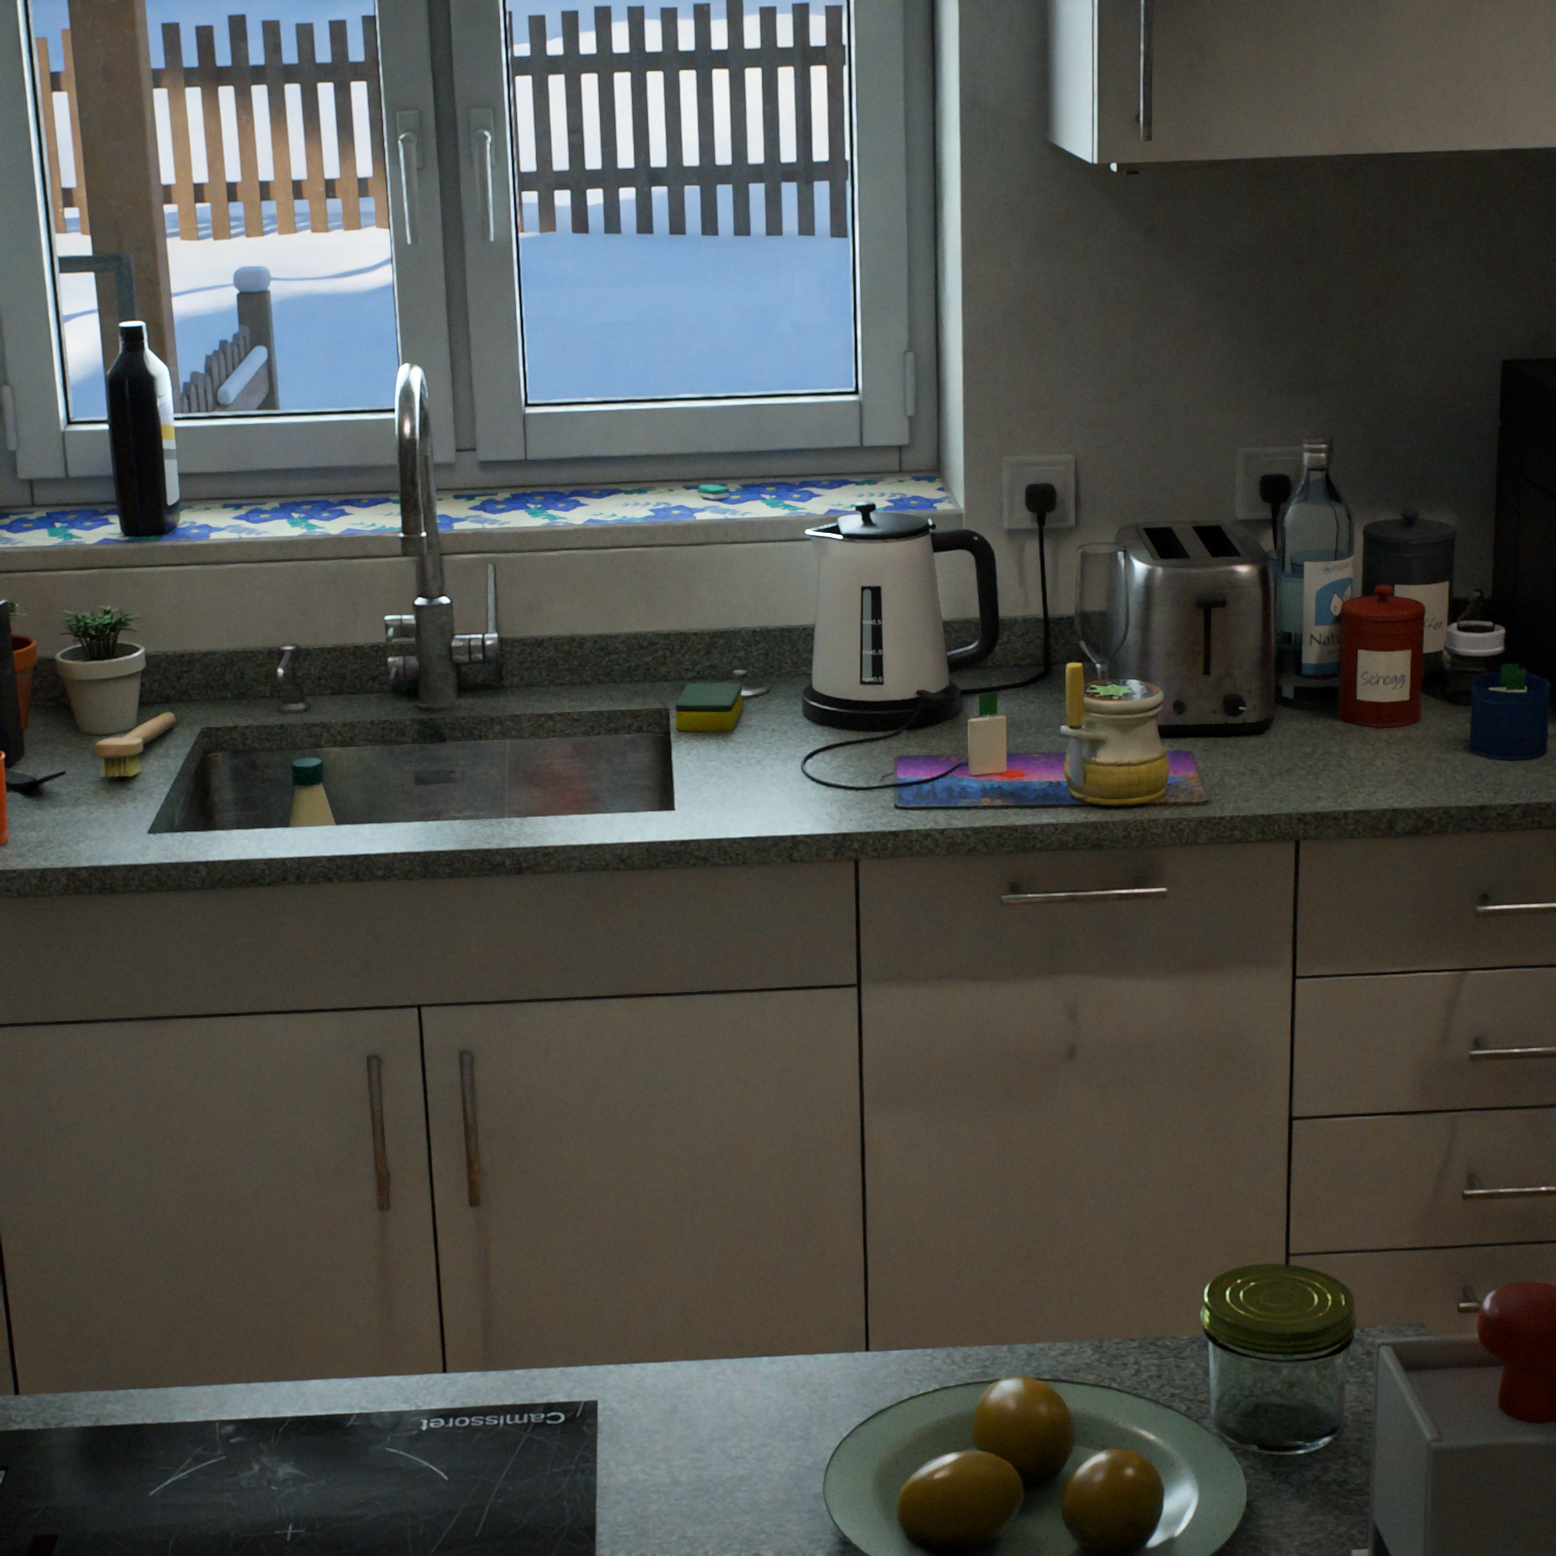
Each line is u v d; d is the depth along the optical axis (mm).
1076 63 3039
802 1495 1661
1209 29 2915
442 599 3316
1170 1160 3003
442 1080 2938
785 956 2917
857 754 3110
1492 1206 3037
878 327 3571
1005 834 2859
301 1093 2934
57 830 2936
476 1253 2995
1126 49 2917
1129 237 3322
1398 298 3358
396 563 3390
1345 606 3149
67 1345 3003
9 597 3380
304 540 3381
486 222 3463
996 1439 1640
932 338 3600
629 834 2864
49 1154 2940
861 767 3062
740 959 2915
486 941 2897
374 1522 1640
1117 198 3308
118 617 3265
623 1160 2973
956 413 3431
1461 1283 3061
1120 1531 1563
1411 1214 3035
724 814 2918
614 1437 1731
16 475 3594
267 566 3384
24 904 2862
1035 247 3320
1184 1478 1637
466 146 3483
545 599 3412
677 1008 2927
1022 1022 2950
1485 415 3403
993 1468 1590
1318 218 3326
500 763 3326
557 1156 2968
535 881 2881
